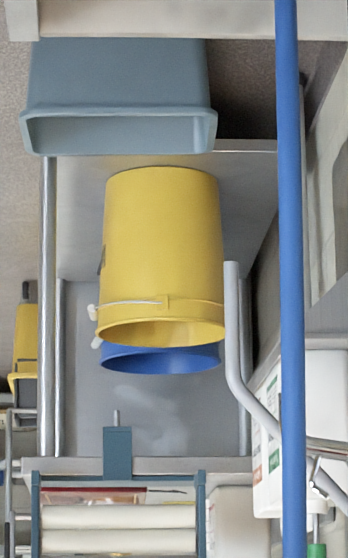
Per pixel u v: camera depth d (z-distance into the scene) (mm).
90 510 2737
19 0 2108
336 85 2866
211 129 2837
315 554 2287
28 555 6725
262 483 2540
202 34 2252
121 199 3164
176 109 2744
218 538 3046
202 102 2767
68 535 2723
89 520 2732
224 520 3050
